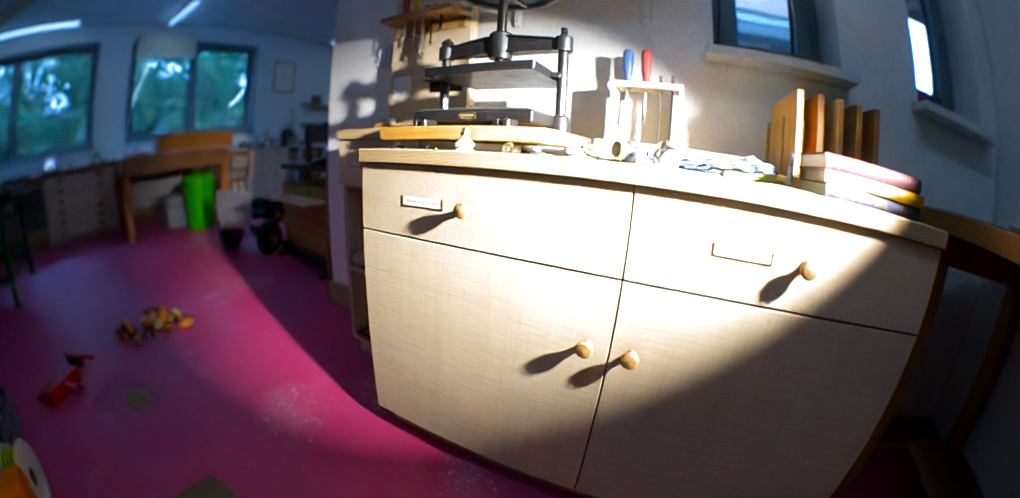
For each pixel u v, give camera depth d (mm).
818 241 422
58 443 397
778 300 469
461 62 1149
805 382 458
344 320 1649
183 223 3344
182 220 3322
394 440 954
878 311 374
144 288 1612
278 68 5424
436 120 823
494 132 696
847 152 545
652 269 564
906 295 340
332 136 1611
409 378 893
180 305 1516
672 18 869
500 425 783
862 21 558
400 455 899
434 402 869
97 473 428
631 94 986
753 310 493
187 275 1920
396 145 845
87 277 1546
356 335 1352
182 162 2807
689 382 564
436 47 1180
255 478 698
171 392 895
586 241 608
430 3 1153
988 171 356
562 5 1010
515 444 776
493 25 1133
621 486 668
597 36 988
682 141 948
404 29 1166
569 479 727
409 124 1300
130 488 464
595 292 618
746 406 517
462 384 808
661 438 606
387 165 779
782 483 490
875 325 379
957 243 374
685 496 599
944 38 404
